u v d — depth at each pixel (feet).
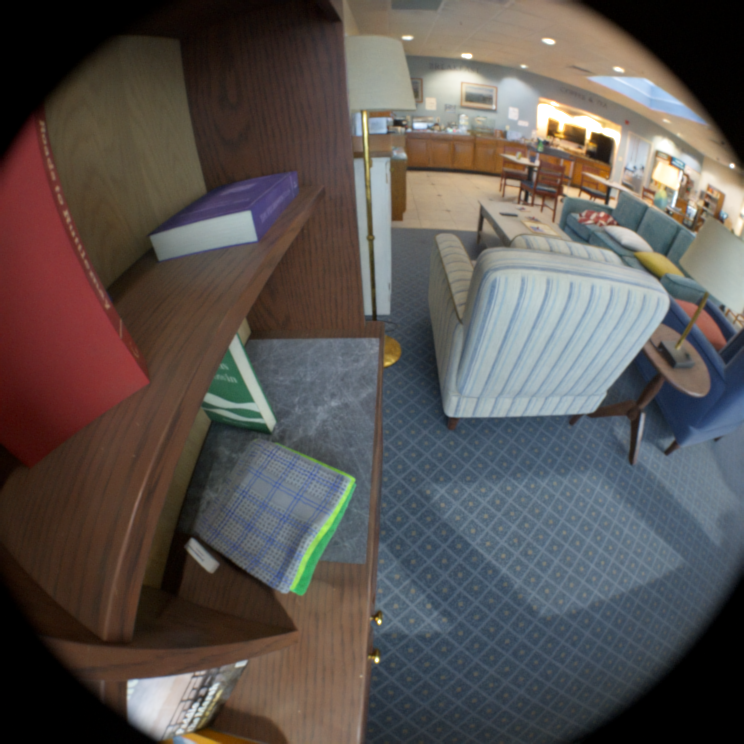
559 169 8.841
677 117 6.877
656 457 3.590
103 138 0.699
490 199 12.954
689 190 13.500
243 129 1.352
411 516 3.585
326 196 1.712
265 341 2.456
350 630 1.068
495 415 3.926
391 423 4.580
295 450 1.762
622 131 13.245
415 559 3.193
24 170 0.168
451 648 2.372
